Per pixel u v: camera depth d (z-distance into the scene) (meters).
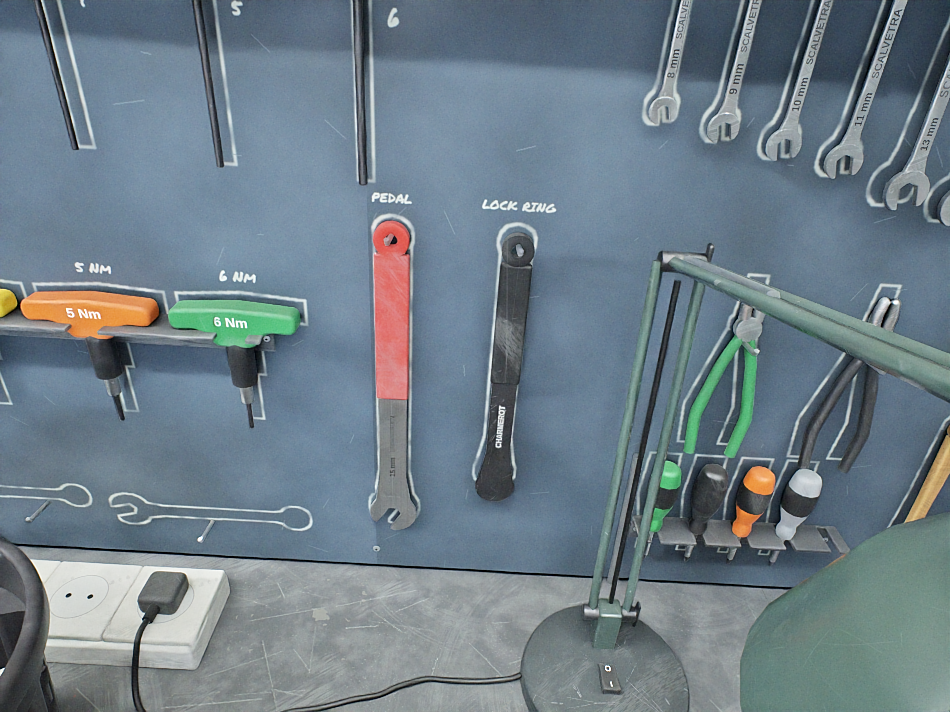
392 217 0.488
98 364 0.531
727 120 0.437
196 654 0.578
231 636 0.616
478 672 0.599
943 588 0.144
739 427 0.558
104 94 0.446
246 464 0.620
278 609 0.646
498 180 0.471
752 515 0.602
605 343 0.542
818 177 0.465
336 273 0.513
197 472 0.627
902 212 0.478
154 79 0.440
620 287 0.514
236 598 0.655
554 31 0.420
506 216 0.486
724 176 0.467
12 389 0.579
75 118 0.455
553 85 0.437
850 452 0.569
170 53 0.431
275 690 0.572
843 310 0.521
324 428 0.595
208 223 0.493
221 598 0.633
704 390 0.544
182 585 0.595
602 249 0.498
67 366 0.565
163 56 0.432
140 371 0.566
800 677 0.166
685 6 0.403
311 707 0.555
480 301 0.523
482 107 0.445
